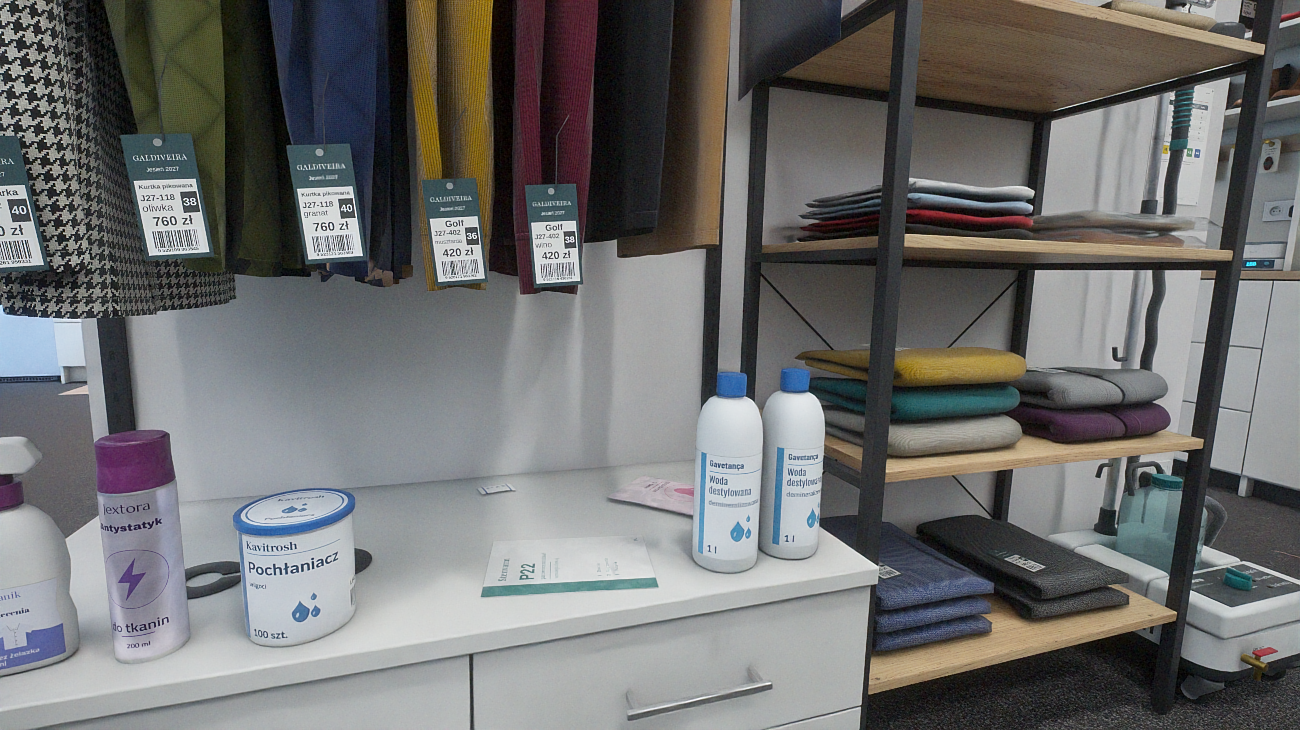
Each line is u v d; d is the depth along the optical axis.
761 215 1.188
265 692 0.583
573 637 0.678
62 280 0.480
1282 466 2.297
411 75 0.533
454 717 0.647
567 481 1.096
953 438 0.949
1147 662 1.348
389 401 1.045
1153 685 1.193
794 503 0.795
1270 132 2.582
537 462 1.144
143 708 0.545
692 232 0.690
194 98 0.480
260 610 0.594
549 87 0.580
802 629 0.780
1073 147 1.457
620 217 0.719
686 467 1.190
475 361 1.082
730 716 0.763
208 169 0.495
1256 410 2.366
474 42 0.539
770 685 0.731
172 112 0.479
